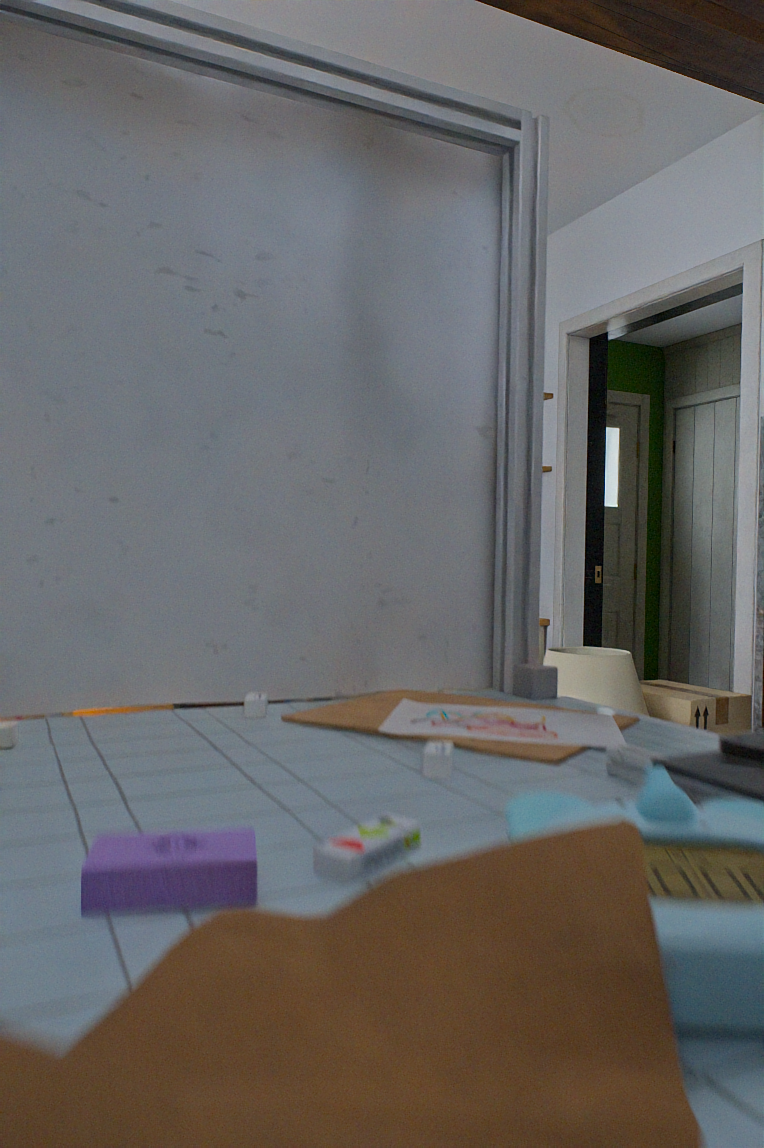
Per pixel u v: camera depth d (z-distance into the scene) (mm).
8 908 355
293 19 2196
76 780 558
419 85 882
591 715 806
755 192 2624
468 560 986
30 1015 273
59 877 390
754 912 264
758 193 2614
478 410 984
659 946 255
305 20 2199
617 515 4949
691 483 4872
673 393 5011
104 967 306
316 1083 238
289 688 892
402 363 959
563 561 3491
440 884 306
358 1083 238
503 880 291
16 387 768
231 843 382
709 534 4745
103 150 805
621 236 3190
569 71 2407
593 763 631
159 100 831
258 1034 261
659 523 5090
